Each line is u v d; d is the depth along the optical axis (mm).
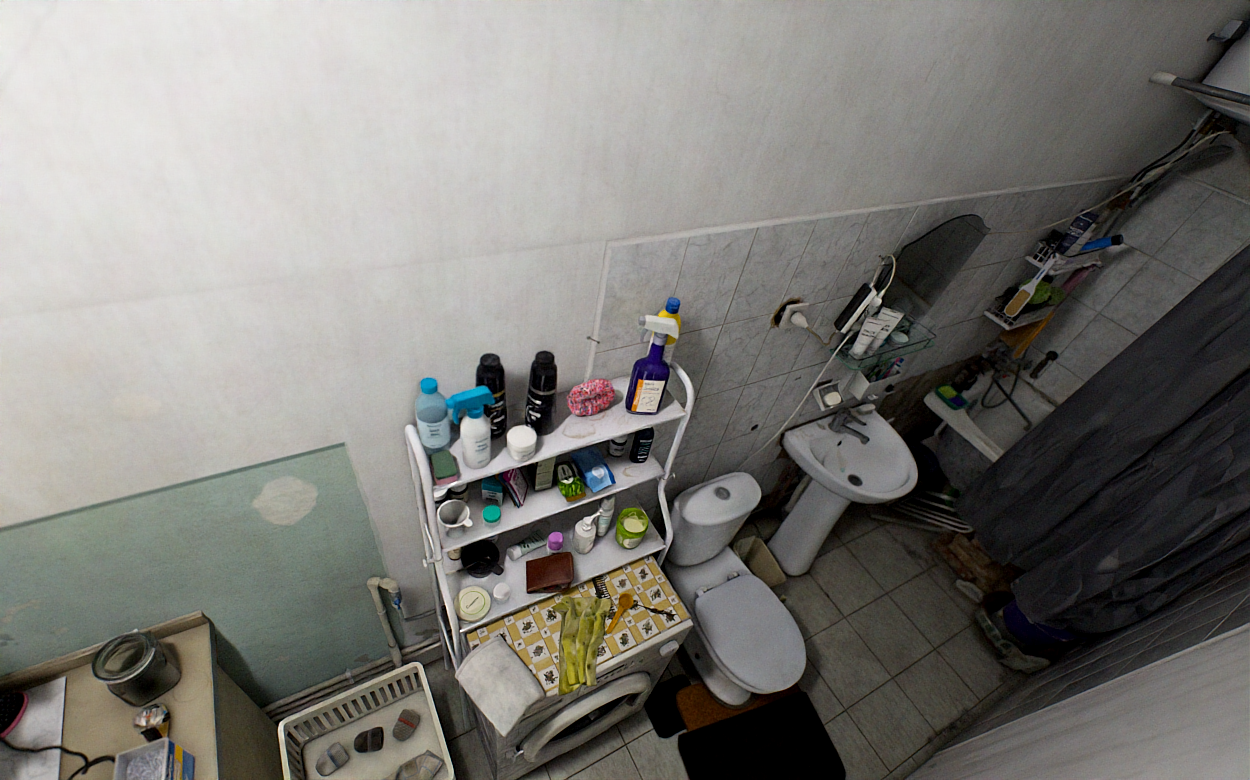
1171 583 2036
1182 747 968
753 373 1843
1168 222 2358
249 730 1521
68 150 685
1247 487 1759
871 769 2195
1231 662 1196
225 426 1054
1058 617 2260
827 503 2417
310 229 882
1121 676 1588
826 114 1227
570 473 1508
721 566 2299
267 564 1375
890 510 3159
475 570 1578
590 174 1052
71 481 984
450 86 836
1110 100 1742
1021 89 1492
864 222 1555
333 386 1107
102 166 710
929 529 3083
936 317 2228
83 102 662
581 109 956
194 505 1146
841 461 2383
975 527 2656
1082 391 2134
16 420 871
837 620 2628
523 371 1334
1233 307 1730
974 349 2699
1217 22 1723
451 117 867
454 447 1250
